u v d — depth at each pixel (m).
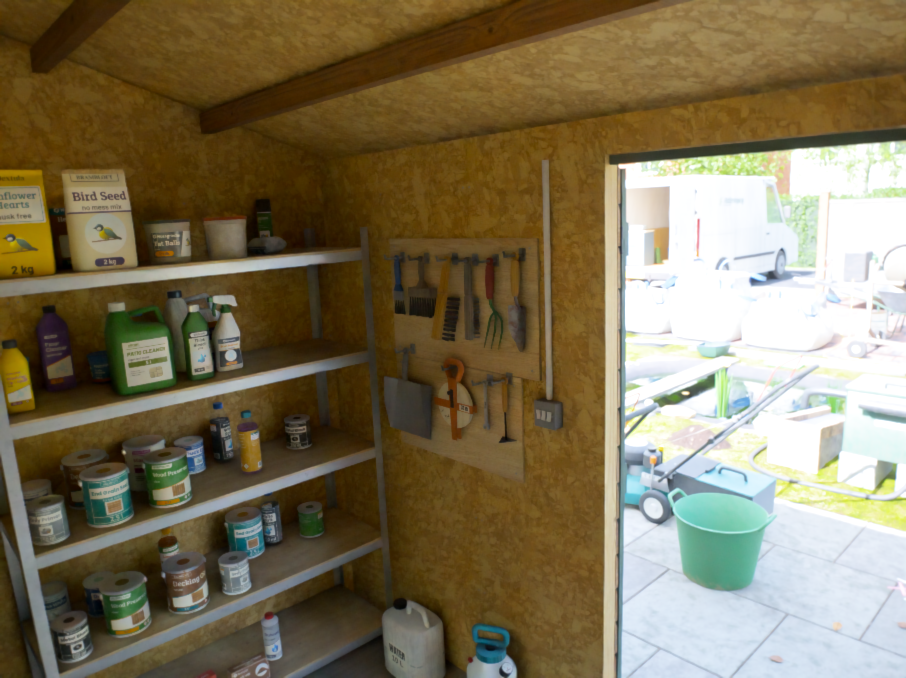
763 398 3.350
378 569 3.051
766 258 14.859
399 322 2.607
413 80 1.862
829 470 4.508
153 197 2.409
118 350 2.048
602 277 1.898
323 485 3.059
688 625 2.922
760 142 1.530
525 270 2.088
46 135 2.151
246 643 2.740
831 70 1.375
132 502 2.246
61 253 2.122
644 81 1.602
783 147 1.495
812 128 1.429
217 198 2.573
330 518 2.976
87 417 1.954
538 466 2.203
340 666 2.756
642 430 5.514
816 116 1.419
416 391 2.584
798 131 1.451
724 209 13.266
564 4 1.244
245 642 2.747
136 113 2.335
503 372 2.232
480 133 2.200
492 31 1.383
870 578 3.191
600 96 1.736
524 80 1.727
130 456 2.319
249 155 2.641
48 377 2.157
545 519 2.218
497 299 2.198
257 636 2.785
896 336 8.692
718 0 1.214
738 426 3.794
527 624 2.367
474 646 2.616
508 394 2.232
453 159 2.262
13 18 1.895
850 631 2.805
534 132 1.991
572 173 1.915
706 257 12.905
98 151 2.265
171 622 2.226
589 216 1.897
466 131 2.206
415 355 2.567
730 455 4.870
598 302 1.923
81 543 1.978
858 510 3.903
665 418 5.794
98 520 2.059
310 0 1.505
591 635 2.149
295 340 2.878
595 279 1.917
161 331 2.128
